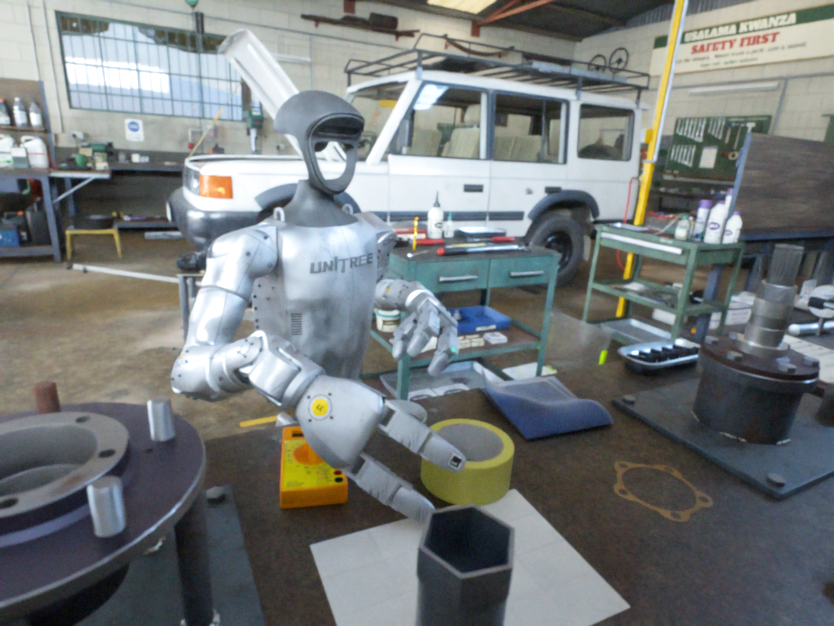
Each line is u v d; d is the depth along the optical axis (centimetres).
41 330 323.3
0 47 581.6
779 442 67.9
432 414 72.5
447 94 543.5
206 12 661.8
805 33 613.7
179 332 333.7
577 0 771.7
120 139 660.9
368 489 48.5
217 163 342.7
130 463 33.8
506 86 419.8
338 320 82.4
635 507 55.4
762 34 655.7
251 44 360.6
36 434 35.2
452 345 81.7
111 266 488.8
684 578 46.2
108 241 600.7
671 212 796.0
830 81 597.6
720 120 711.7
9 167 470.7
